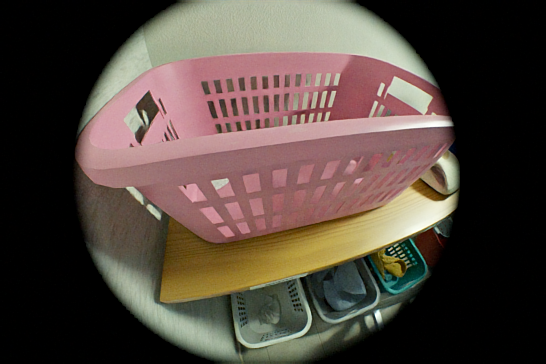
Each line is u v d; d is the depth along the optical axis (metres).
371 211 0.347
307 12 0.359
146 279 0.235
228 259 0.282
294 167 0.163
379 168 0.207
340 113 0.493
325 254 0.287
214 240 0.274
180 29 0.331
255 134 0.114
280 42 0.400
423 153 0.205
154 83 0.291
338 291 0.908
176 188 0.147
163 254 0.309
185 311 0.336
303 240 0.306
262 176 0.162
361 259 0.892
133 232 0.233
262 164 0.120
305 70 0.404
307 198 0.223
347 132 0.119
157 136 0.269
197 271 0.266
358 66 0.412
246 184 0.399
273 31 0.379
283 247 0.297
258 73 0.387
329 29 0.396
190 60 0.338
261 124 0.466
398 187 0.280
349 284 0.848
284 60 0.381
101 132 0.147
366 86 0.424
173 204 0.168
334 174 0.191
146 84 0.260
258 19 0.354
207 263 0.276
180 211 0.182
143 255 0.244
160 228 0.320
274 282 0.266
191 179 0.143
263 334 0.806
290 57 0.379
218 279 0.259
